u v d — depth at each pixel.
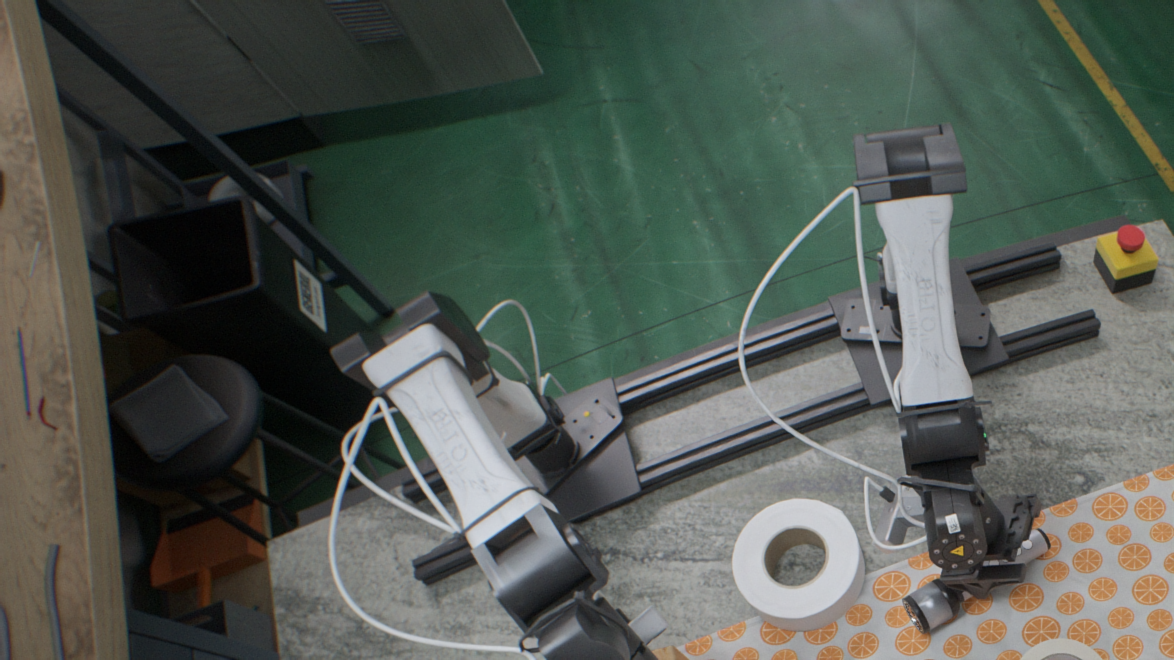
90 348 1.087
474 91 2.385
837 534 0.955
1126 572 1.007
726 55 2.433
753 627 0.978
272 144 2.255
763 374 1.075
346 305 1.903
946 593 0.941
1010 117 2.361
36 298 1.077
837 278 2.171
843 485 1.032
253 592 1.683
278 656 1.276
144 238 1.611
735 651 0.970
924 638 0.979
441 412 0.552
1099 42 2.475
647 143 2.318
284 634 0.963
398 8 2.012
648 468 1.002
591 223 2.226
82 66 1.989
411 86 2.201
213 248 1.672
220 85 2.093
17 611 0.945
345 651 0.959
